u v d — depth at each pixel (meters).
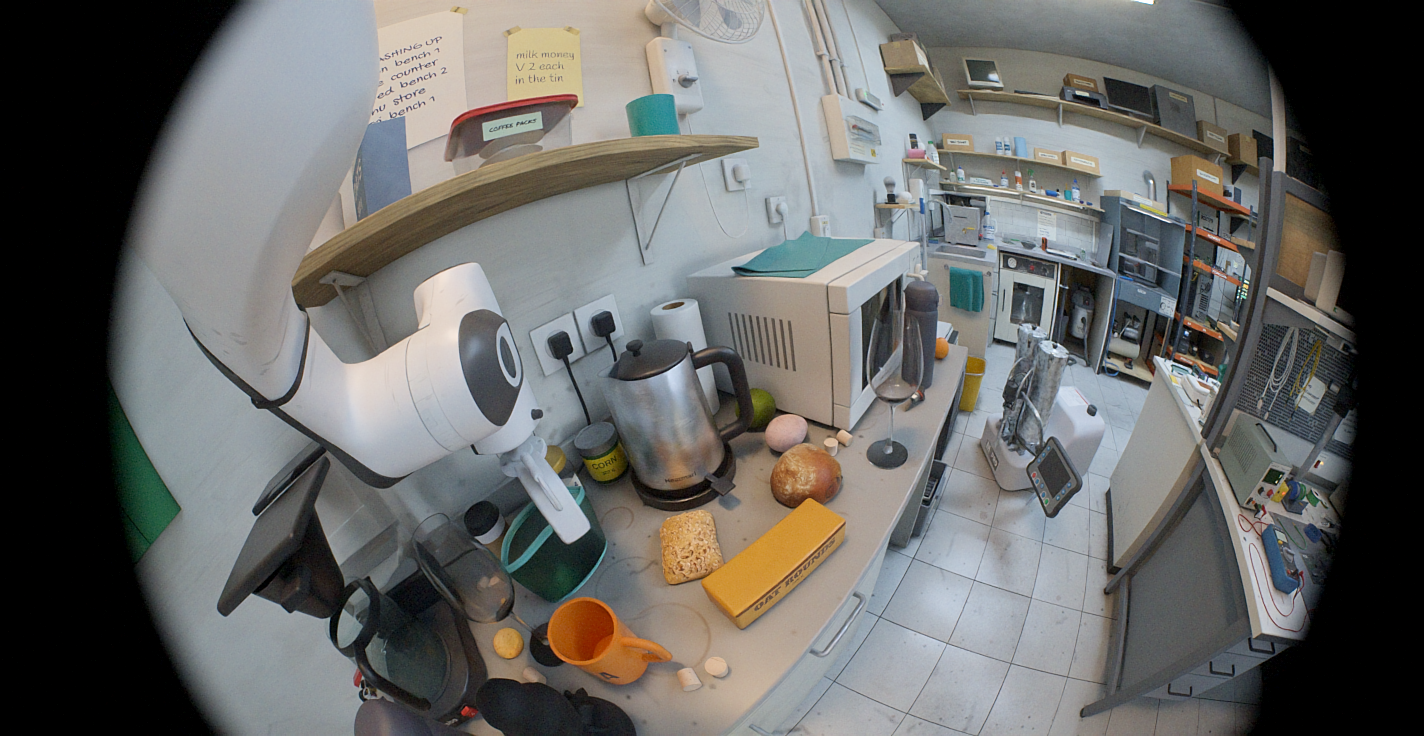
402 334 0.345
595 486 0.573
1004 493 1.272
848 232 1.240
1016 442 1.307
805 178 0.968
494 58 0.278
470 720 0.175
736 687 0.260
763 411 0.611
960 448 1.619
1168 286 0.950
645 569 0.414
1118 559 0.588
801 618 0.324
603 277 0.597
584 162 0.316
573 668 0.280
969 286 1.676
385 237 0.189
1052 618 0.656
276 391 0.053
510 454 0.335
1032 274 1.947
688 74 0.517
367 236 0.153
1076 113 1.105
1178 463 0.371
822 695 0.777
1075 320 1.950
